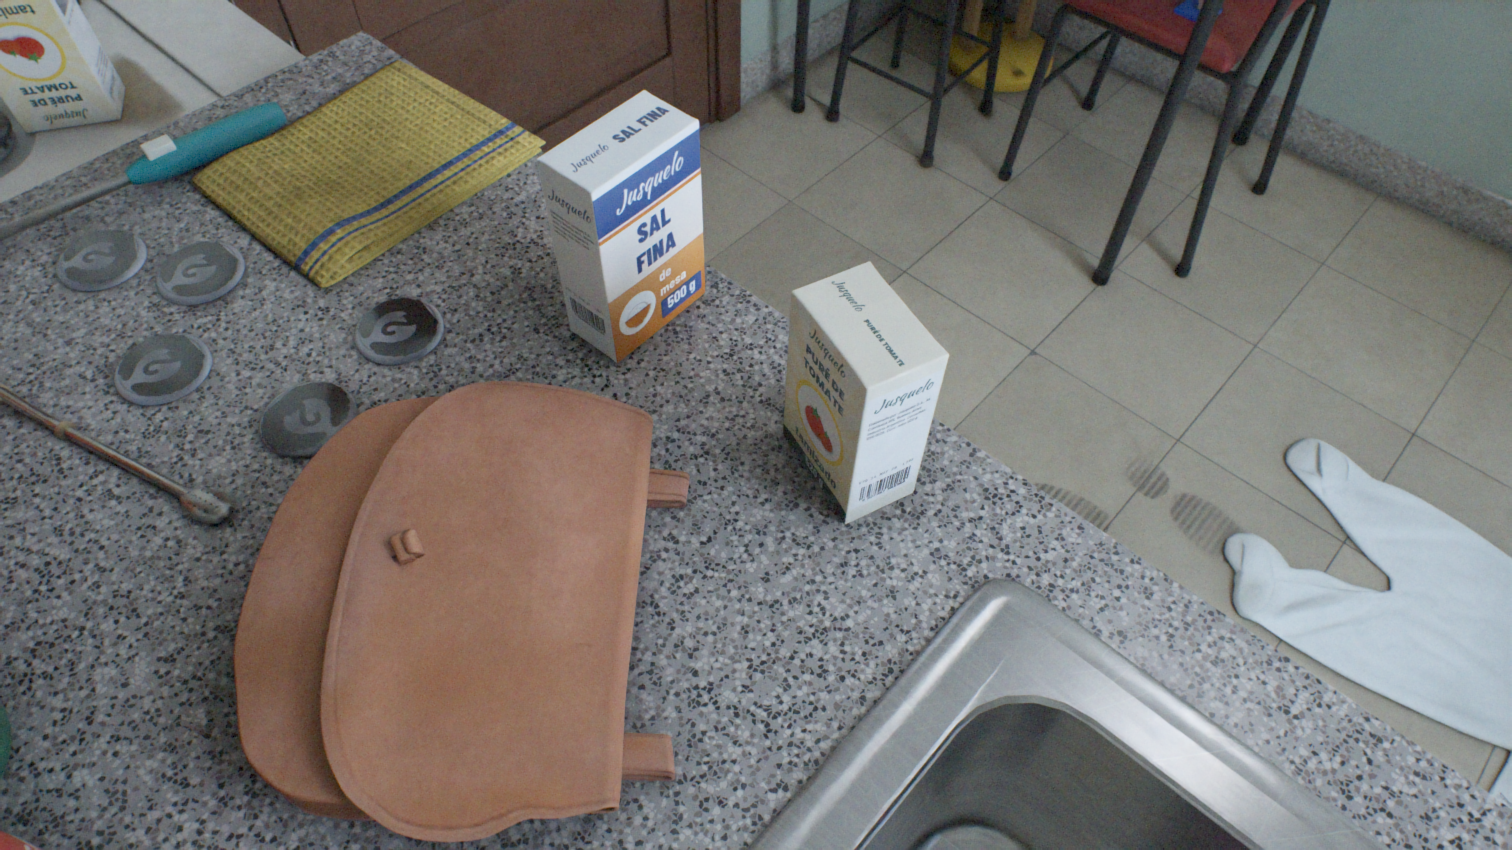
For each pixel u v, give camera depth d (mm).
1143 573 558
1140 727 503
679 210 599
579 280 600
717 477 590
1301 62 1902
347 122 770
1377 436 1748
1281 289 1958
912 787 486
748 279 1945
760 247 1999
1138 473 1692
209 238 701
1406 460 1719
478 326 657
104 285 667
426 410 569
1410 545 1608
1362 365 1845
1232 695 517
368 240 685
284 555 518
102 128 840
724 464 596
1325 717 511
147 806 473
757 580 551
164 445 596
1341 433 1751
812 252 1993
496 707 469
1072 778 546
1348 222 2078
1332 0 1980
